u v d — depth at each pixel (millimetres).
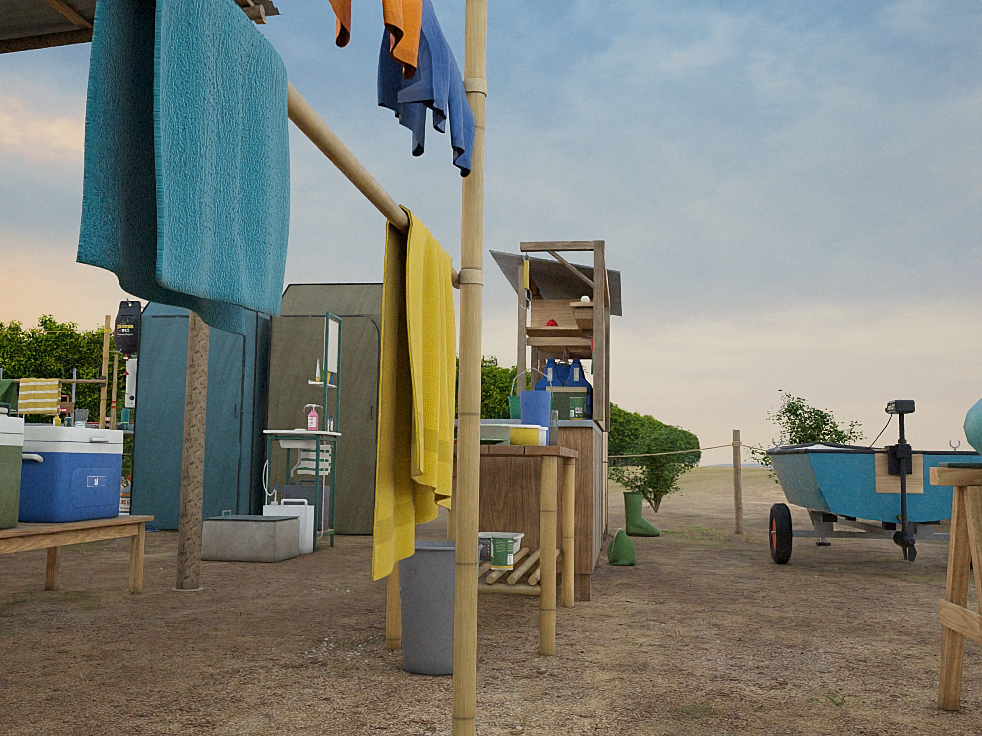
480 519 4814
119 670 3021
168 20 823
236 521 6326
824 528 6678
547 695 2782
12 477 3837
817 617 4319
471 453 2224
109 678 2909
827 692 2874
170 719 2463
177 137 828
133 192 875
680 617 4257
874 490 6062
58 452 4226
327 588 5039
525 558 4575
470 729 2169
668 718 2550
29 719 2442
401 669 3100
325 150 1315
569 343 7727
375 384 8809
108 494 4568
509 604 4569
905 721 2557
